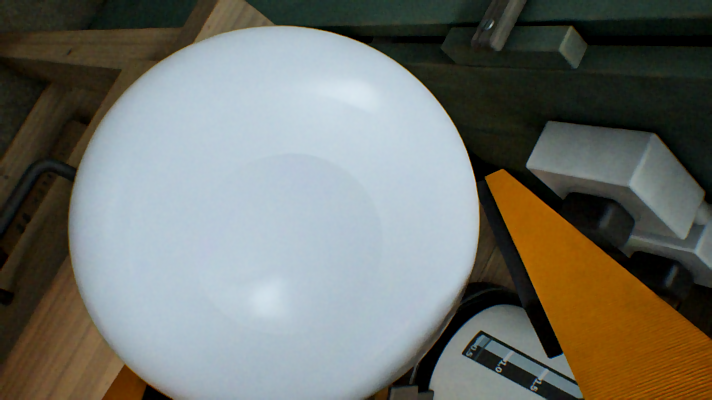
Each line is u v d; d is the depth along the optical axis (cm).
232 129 7.9
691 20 35.5
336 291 8.5
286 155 8.1
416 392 58.0
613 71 39.6
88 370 45.7
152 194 7.8
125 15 105.2
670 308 6.6
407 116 8.3
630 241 54.1
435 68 51.5
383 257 8.5
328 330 8.6
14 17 118.8
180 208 7.9
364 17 57.1
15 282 52.1
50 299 43.5
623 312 6.8
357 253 8.5
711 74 35.2
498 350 57.6
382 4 56.1
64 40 84.2
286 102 7.9
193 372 8.3
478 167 70.8
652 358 6.2
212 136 7.8
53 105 109.5
